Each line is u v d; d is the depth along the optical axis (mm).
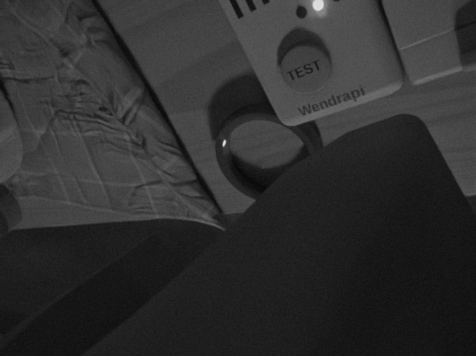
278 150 259
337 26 166
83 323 89
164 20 231
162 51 244
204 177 296
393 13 157
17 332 78
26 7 251
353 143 70
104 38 238
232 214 1484
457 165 223
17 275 2497
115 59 242
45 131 324
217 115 259
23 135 340
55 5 241
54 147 334
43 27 257
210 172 291
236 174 272
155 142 267
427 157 54
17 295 2696
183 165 279
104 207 361
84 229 1902
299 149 253
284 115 201
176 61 245
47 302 2590
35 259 2275
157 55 247
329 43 172
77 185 355
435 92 203
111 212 364
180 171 279
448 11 150
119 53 243
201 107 259
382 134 65
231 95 246
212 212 299
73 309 88
